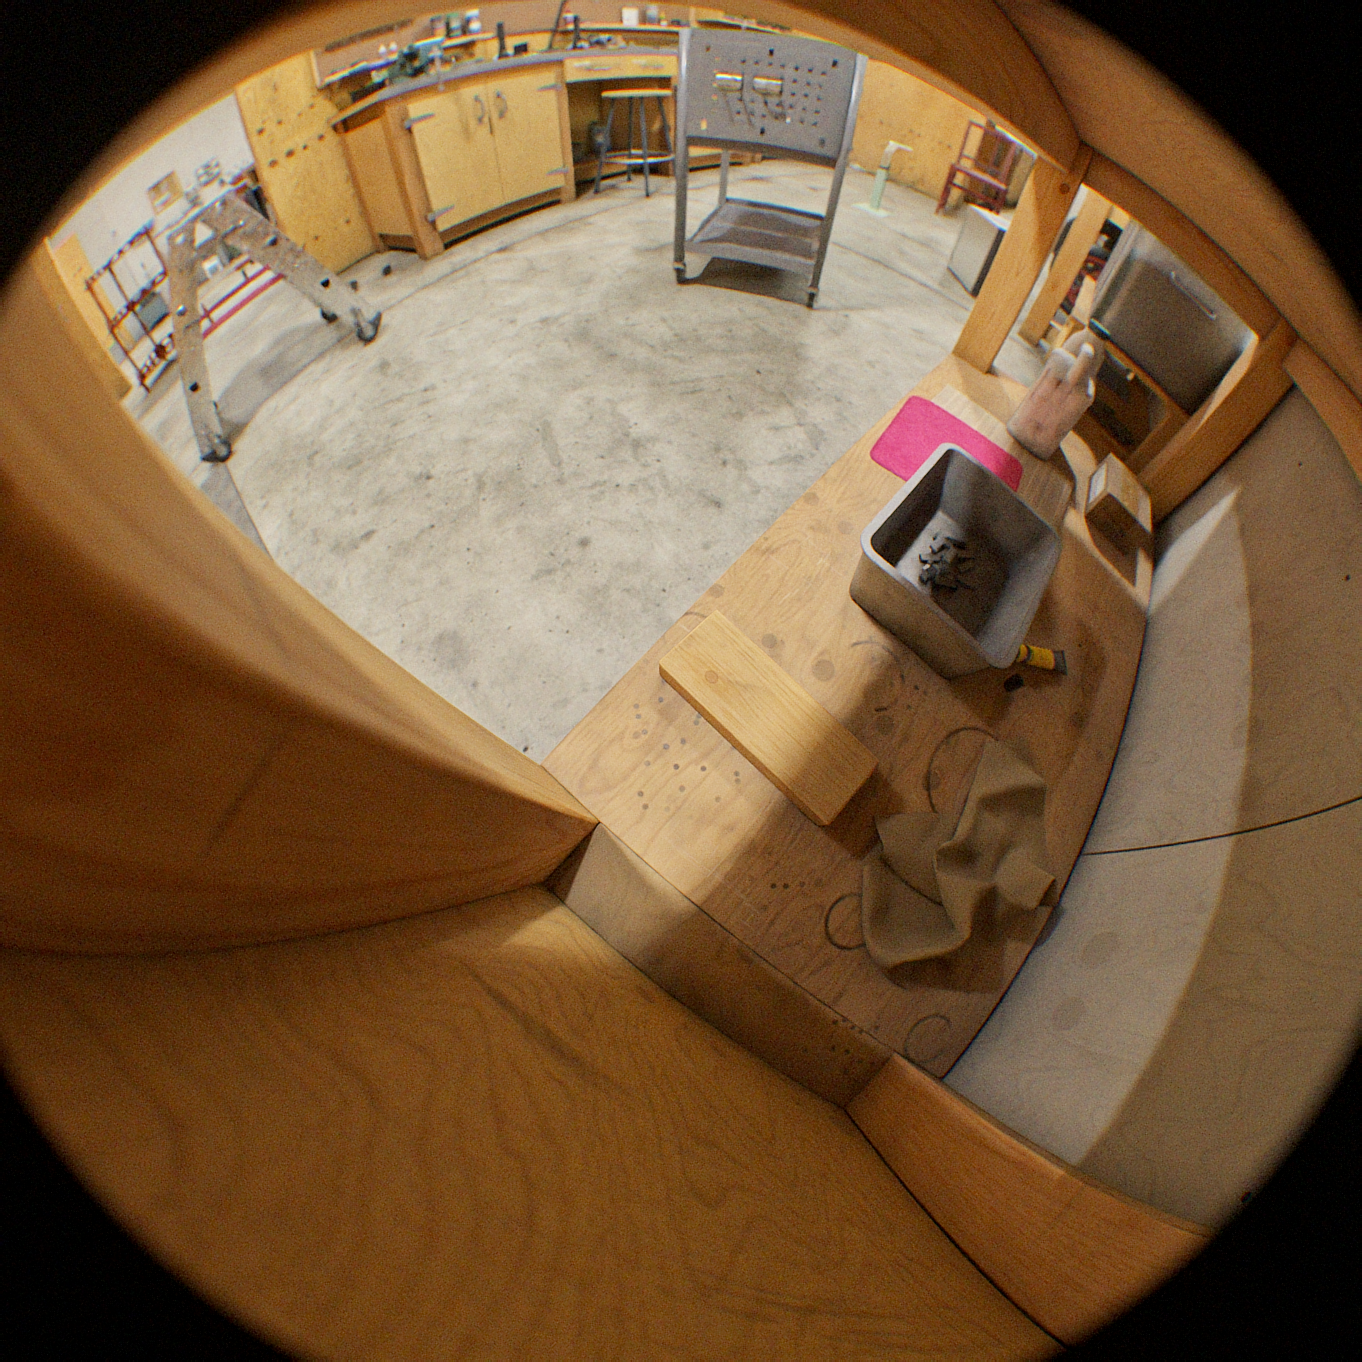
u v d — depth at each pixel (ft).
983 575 1.947
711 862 1.560
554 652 2.537
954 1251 0.363
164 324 6.179
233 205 1.319
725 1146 0.606
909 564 1.946
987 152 5.426
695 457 3.002
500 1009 0.617
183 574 0.168
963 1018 1.340
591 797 1.624
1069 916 1.369
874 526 1.585
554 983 0.865
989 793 1.552
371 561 2.727
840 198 5.675
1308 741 0.523
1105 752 1.686
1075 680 1.801
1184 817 1.046
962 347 2.525
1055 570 2.002
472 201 4.015
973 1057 1.242
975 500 1.863
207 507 0.273
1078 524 2.129
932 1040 1.318
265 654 0.222
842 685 1.771
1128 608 1.957
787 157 2.267
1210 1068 0.324
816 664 1.797
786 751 1.562
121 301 4.411
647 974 1.430
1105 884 1.286
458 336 3.584
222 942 0.259
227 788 0.210
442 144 2.910
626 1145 0.466
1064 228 3.844
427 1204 0.190
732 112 1.923
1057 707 1.756
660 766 1.664
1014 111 0.310
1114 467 1.982
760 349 3.470
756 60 1.367
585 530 2.793
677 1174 0.450
